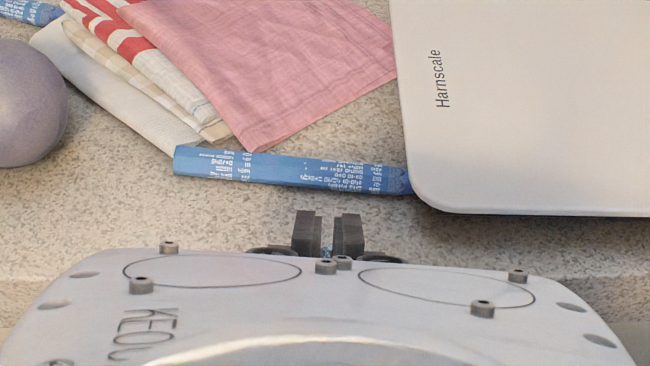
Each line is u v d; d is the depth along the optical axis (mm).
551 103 443
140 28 472
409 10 488
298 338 79
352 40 499
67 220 408
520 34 481
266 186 430
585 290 412
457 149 415
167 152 434
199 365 80
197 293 136
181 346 82
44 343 115
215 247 403
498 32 480
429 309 135
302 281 147
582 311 152
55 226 405
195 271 152
